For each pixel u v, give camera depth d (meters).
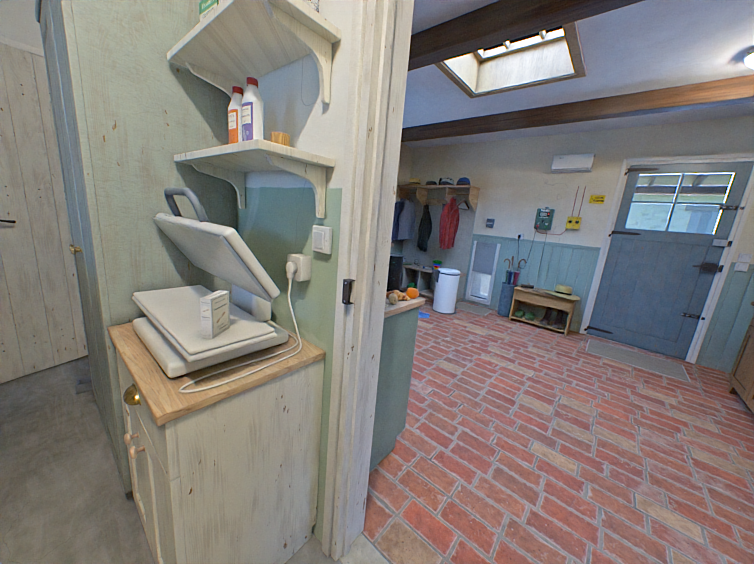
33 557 0.983
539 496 1.369
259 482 0.849
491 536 1.174
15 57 1.659
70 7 0.798
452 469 1.473
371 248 0.819
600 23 1.653
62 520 1.098
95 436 1.483
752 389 2.128
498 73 2.495
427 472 1.443
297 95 0.898
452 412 1.913
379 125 0.743
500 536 1.179
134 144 0.952
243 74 1.005
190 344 0.674
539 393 2.228
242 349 0.833
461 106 2.997
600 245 3.444
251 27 0.734
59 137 1.299
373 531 1.153
